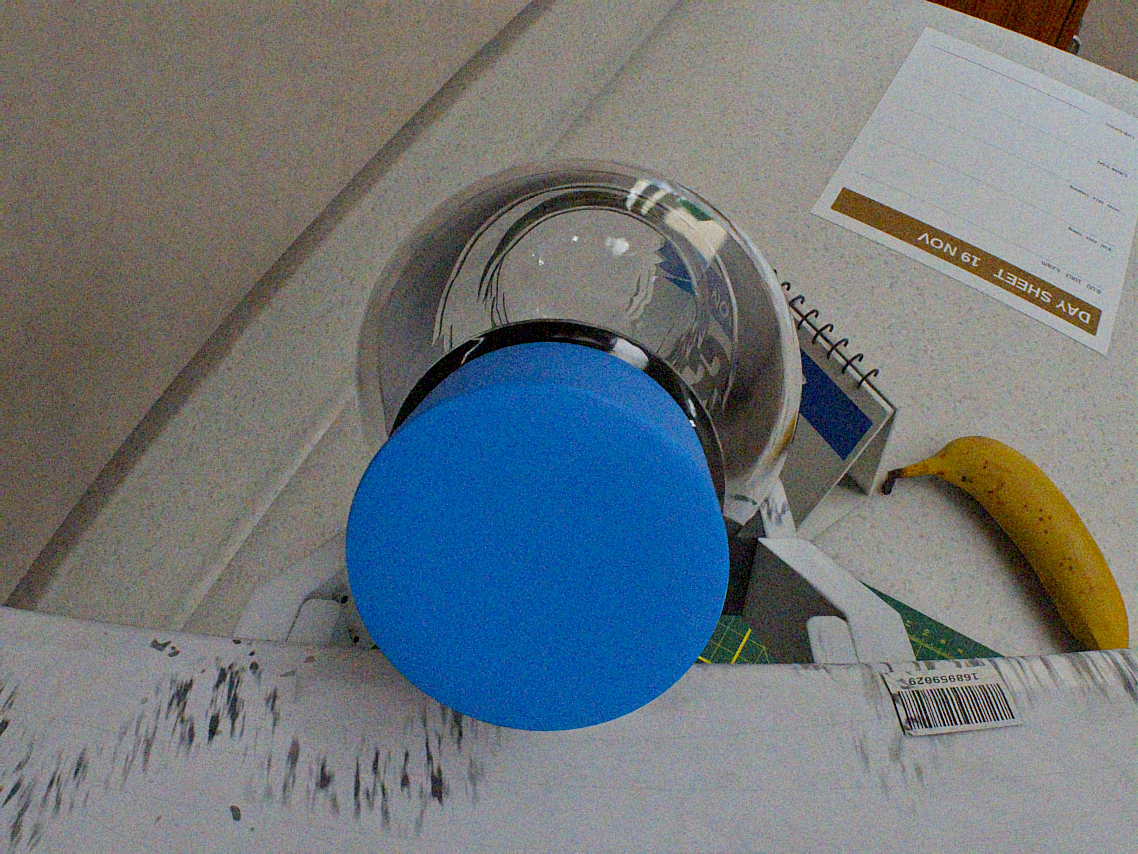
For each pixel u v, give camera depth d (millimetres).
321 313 399
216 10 274
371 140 399
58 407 289
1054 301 440
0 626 85
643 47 593
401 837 65
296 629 96
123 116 260
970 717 73
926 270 461
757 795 68
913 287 455
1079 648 339
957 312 443
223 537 400
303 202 374
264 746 73
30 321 261
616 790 70
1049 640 344
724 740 74
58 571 302
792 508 331
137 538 339
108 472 323
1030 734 71
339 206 390
